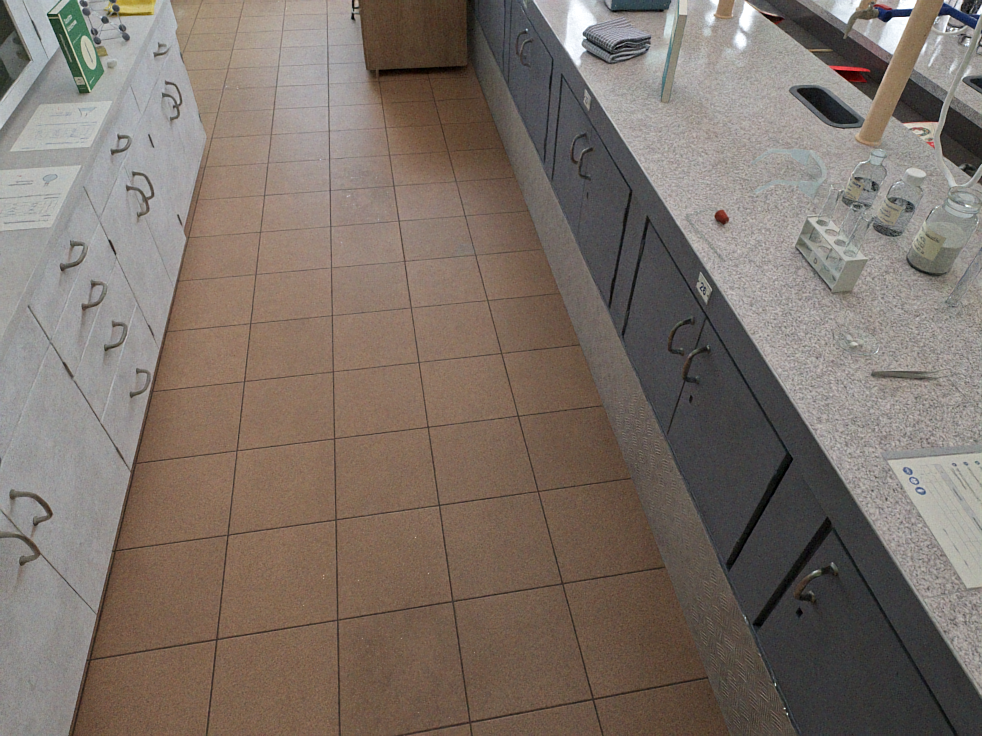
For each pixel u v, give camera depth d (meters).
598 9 2.450
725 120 1.849
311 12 4.832
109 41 2.432
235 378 2.322
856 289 1.342
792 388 1.148
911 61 1.619
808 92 2.021
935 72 2.124
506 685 1.638
